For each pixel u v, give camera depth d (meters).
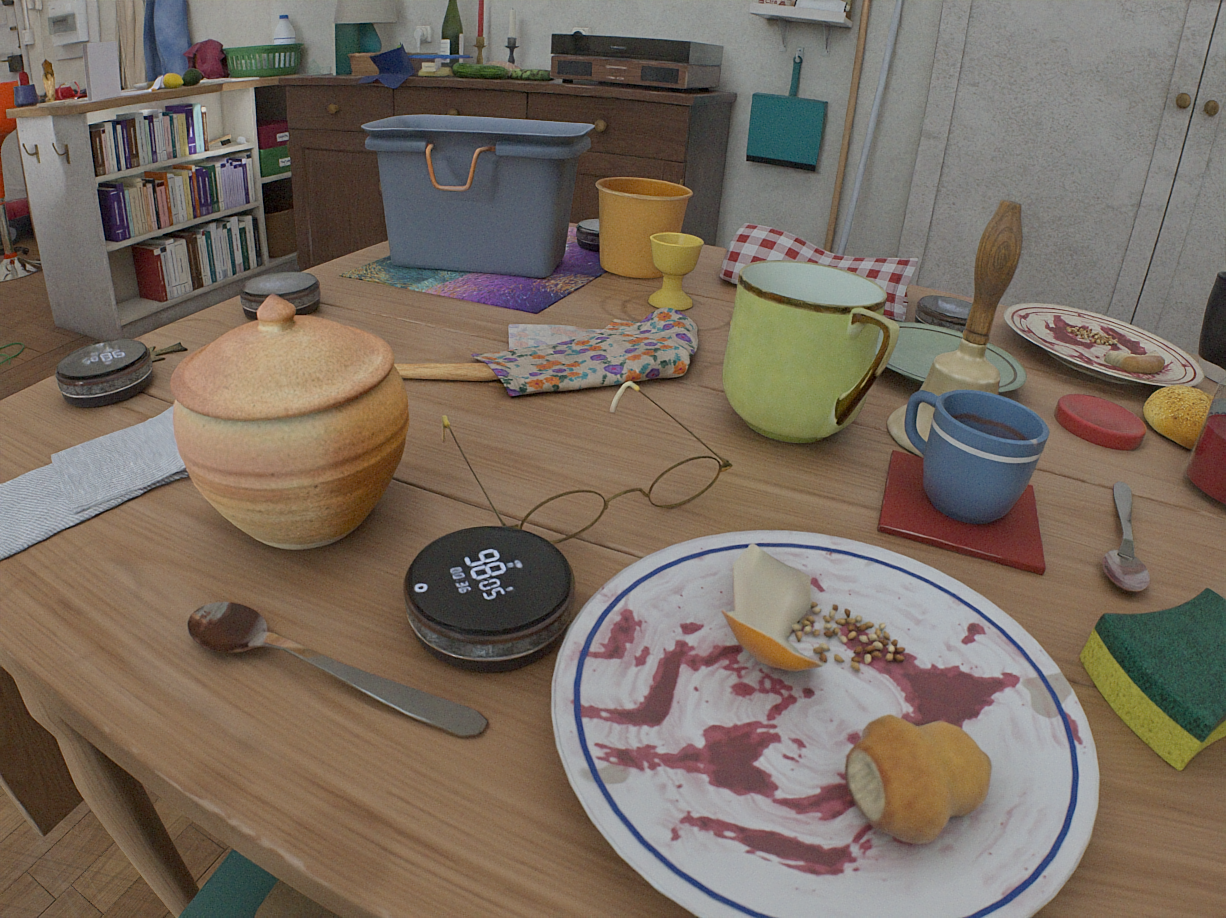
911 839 0.207
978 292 0.428
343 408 0.299
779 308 0.408
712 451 0.408
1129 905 0.198
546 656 0.292
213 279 2.702
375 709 0.261
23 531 0.320
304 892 0.214
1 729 0.481
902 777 0.210
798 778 0.238
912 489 0.412
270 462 0.285
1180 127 1.368
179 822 0.924
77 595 0.292
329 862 0.206
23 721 0.502
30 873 0.799
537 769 0.245
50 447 0.396
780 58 2.179
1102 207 1.524
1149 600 0.339
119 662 0.263
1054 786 0.223
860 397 0.410
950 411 0.400
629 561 0.349
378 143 0.642
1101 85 1.410
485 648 0.271
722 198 2.459
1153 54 1.333
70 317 2.438
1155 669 0.258
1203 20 1.252
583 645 0.273
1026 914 0.180
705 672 0.279
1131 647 0.270
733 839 0.214
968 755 0.221
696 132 2.026
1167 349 0.650
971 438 0.357
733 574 0.303
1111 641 0.280
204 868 0.870
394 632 0.297
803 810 0.227
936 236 1.714
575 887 0.208
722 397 0.512
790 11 1.927
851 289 0.466
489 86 2.086
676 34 2.264
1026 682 0.267
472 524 0.366
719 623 0.303
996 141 1.561
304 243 2.656
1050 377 0.597
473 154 0.647
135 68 3.093
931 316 0.649
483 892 0.204
